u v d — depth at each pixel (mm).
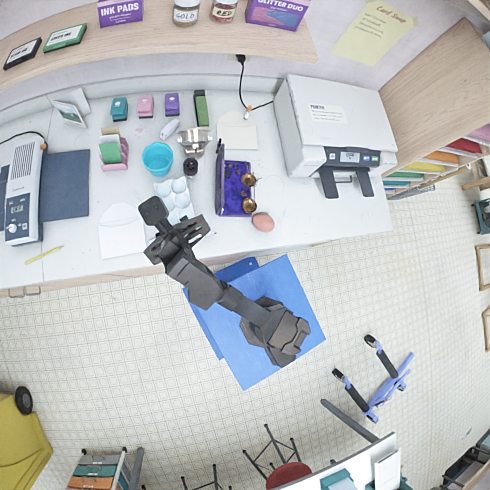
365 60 808
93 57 348
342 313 1961
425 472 2157
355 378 1939
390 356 2088
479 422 2604
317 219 944
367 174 965
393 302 2158
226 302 489
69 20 311
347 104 852
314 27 638
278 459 1632
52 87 555
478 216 2760
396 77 900
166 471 1340
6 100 462
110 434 1258
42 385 1133
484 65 538
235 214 825
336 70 869
